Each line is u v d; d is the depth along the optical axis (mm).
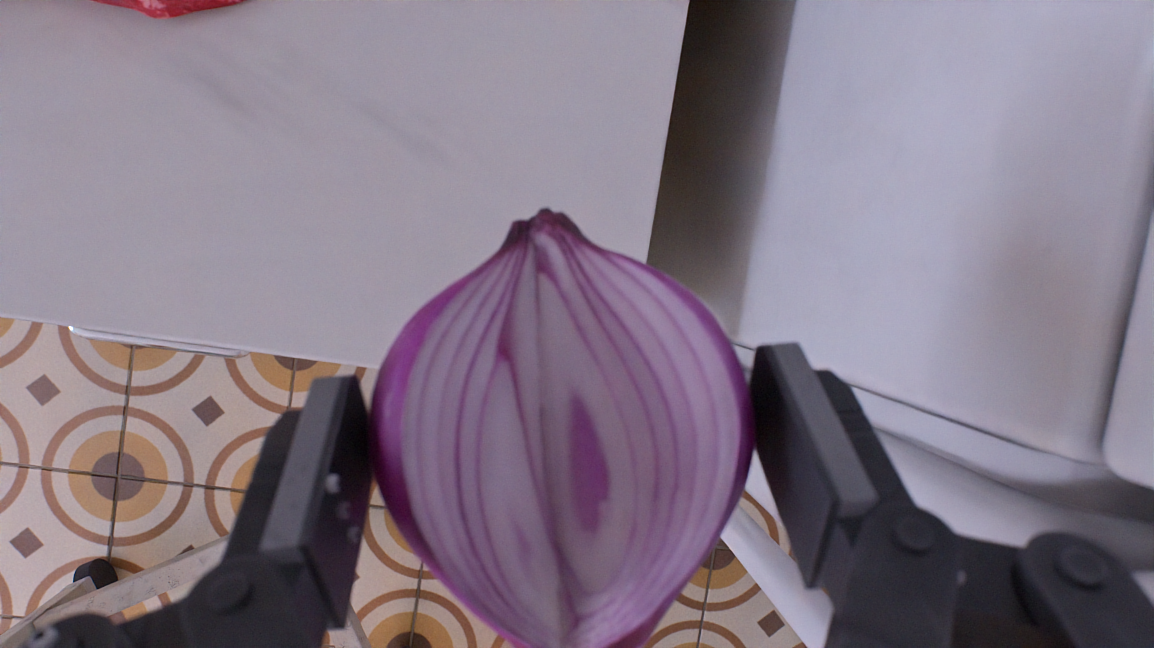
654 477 123
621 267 128
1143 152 142
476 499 121
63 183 309
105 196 311
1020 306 166
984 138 187
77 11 304
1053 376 153
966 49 201
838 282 256
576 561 130
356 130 318
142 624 95
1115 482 163
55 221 310
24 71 304
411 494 112
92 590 1115
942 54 213
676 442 122
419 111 319
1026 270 165
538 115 324
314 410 119
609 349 127
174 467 1185
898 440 223
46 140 307
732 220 389
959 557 92
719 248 405
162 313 317
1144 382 132
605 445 128
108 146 310
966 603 93
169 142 312
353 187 320
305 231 320
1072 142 158
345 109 316
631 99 327
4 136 306
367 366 328
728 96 433
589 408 129
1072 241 153
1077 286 150
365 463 131
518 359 130
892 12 247
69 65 306
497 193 325
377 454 118
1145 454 130
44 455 1166
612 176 329
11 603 1182
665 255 539
